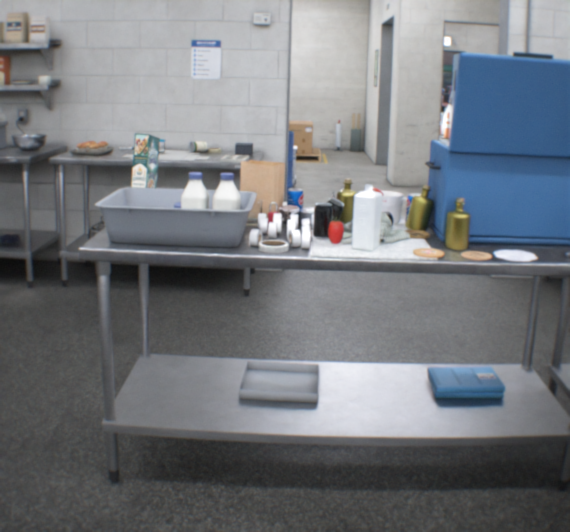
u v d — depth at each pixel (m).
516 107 2.212
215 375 2.744
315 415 2.433
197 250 2.177
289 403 2.522
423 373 2.812
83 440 2.629
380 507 2.266
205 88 4.954
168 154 4.704
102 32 4.894
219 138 5.017
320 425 2.360
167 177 5.077
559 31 4.814
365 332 3.965
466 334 3.952
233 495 2.320
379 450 2.655
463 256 2.185
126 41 4.903
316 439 2.291
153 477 2.405
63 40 4.910
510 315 4.287
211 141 5.022
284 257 2.138
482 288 4.862
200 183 2.247
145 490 2.317
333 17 13.547
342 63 13.708
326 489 2.376
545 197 2.336
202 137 5.018
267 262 2.141
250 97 4.958
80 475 2.377
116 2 4.853
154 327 3.927
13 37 4.730
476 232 2.364
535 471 2.474
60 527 2.060
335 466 2.533
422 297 4.636
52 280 4.715
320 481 2.428
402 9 9.055
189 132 5.013
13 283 4.596
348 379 2.746
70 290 4.517
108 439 2.319
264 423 2.363
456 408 2.495
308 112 13.901
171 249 2.177
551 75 2.160
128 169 5.072
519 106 2.210
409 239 2.398
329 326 4.050
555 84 2.172
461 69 2.166
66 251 4.545
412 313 4.309
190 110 4.985
